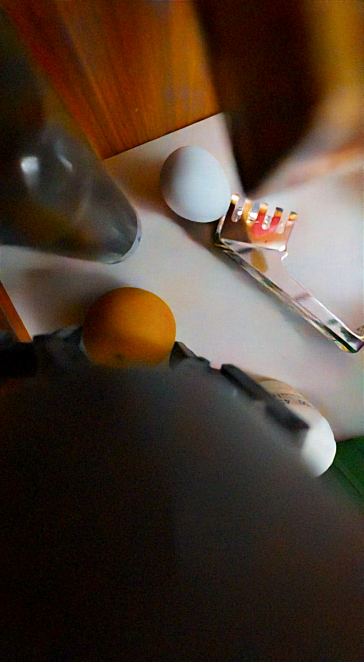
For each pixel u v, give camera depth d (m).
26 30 0.079
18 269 0.180
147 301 0.136
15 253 0.177
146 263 0.179
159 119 0.145
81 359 0.073
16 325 0.181
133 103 0.125
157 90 0.123
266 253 0.151
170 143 0.161
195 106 0.144
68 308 0.187
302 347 0.194
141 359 0.129
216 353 0.195
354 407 0.207
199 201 0.134
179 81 0.122
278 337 0.192
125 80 0.110
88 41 0.089
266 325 0.190
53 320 0.189
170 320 0.145
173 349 0.159
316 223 0.172
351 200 0.169
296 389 0.203
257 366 0.198
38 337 0.097
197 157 0.124
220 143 0.161
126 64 0.103
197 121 0.159
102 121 0.130
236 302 0.186
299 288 0.158
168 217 0.172
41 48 0.086
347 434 0.213
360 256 0.178
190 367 0.091
